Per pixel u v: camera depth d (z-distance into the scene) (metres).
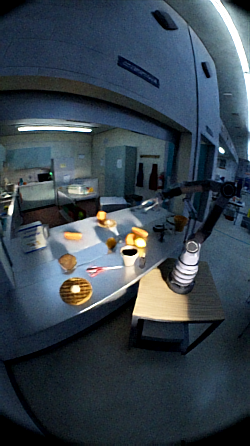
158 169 3.311
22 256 0.803
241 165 13.638
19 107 0.451
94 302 0.578
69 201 4.837
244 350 0.650
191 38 0.763
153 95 0.783
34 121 2.572
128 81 0.620
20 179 3.737
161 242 1.107
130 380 0.645
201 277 0.909
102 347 0.951
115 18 0.300
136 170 3.878
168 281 0.848
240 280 1.658
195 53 0.944
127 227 1.348
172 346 0.857
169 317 0.631
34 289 0.581
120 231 1.266
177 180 1.617
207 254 2.401
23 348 0.597
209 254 2.398
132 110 0.909
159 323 1.021
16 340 0.552
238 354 0.642
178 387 0.526
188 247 0.725
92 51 0.401
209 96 1.464
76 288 0.612
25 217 3.611
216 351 0.780
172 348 0.838
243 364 0.501
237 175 14.474
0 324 0.466
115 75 0.554
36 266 0.744
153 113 0.926
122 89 0.621
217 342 0.875
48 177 4.218
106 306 1.160
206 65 1.081
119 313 1.347
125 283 0.707
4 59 0.168
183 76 0.930
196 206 2.564
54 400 0.324
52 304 0.525
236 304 1.271
